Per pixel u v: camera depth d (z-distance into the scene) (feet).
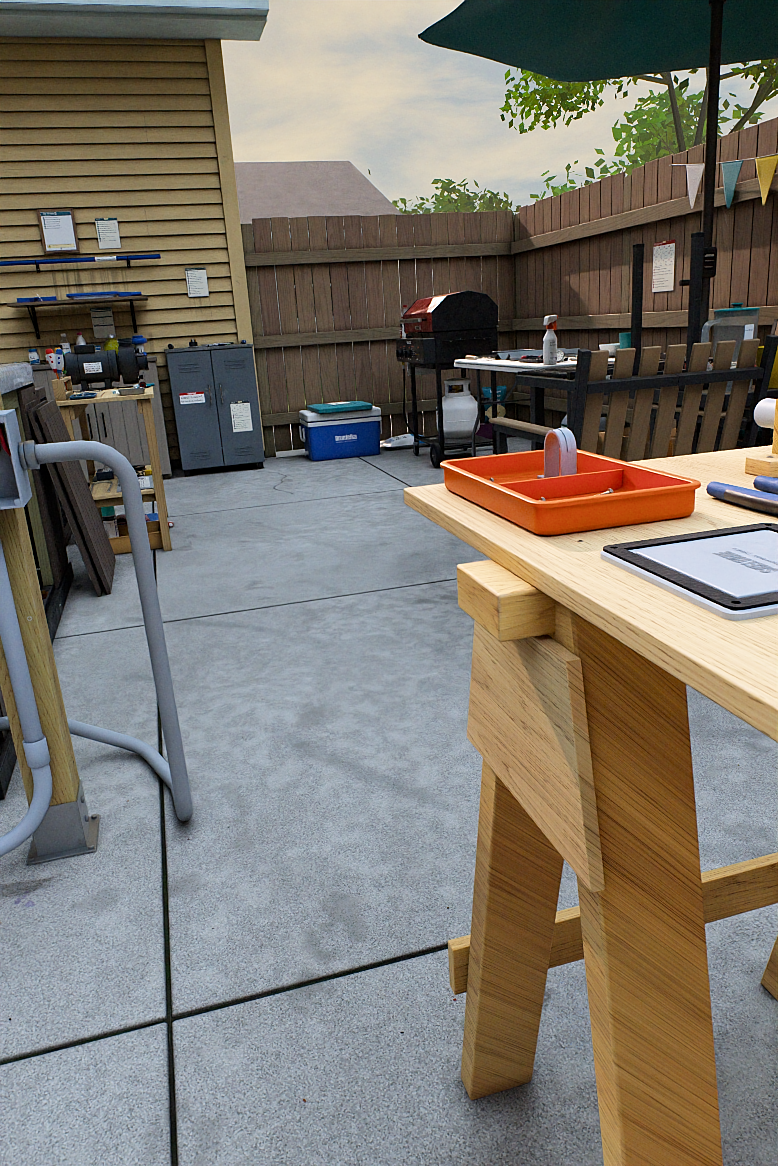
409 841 5.251
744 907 3.595
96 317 19.373
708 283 9.734
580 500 2.144
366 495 16.000
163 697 5.081
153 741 6.774
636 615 1.581
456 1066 3.638
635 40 10.917
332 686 7.594
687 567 1.780
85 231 18.835
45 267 18.801
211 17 17.186
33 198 18.369
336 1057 3.722
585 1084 3.510
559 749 1.977
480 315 17.753
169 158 18.923
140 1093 3.601
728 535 2.034
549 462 2.816
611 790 1.961
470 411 18.553
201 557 12.307
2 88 17.615
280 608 9.818
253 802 5.801
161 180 18.982
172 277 19.602
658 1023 2.045
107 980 4.259
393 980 4.143
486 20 9.625
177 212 19.255
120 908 4.798
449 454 18.542
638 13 10.503
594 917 2.015
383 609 9.552
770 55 11.194
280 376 21.124
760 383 7.100
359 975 4.189
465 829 5.337
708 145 9.290
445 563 11.200
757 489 2.532
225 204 19.440
